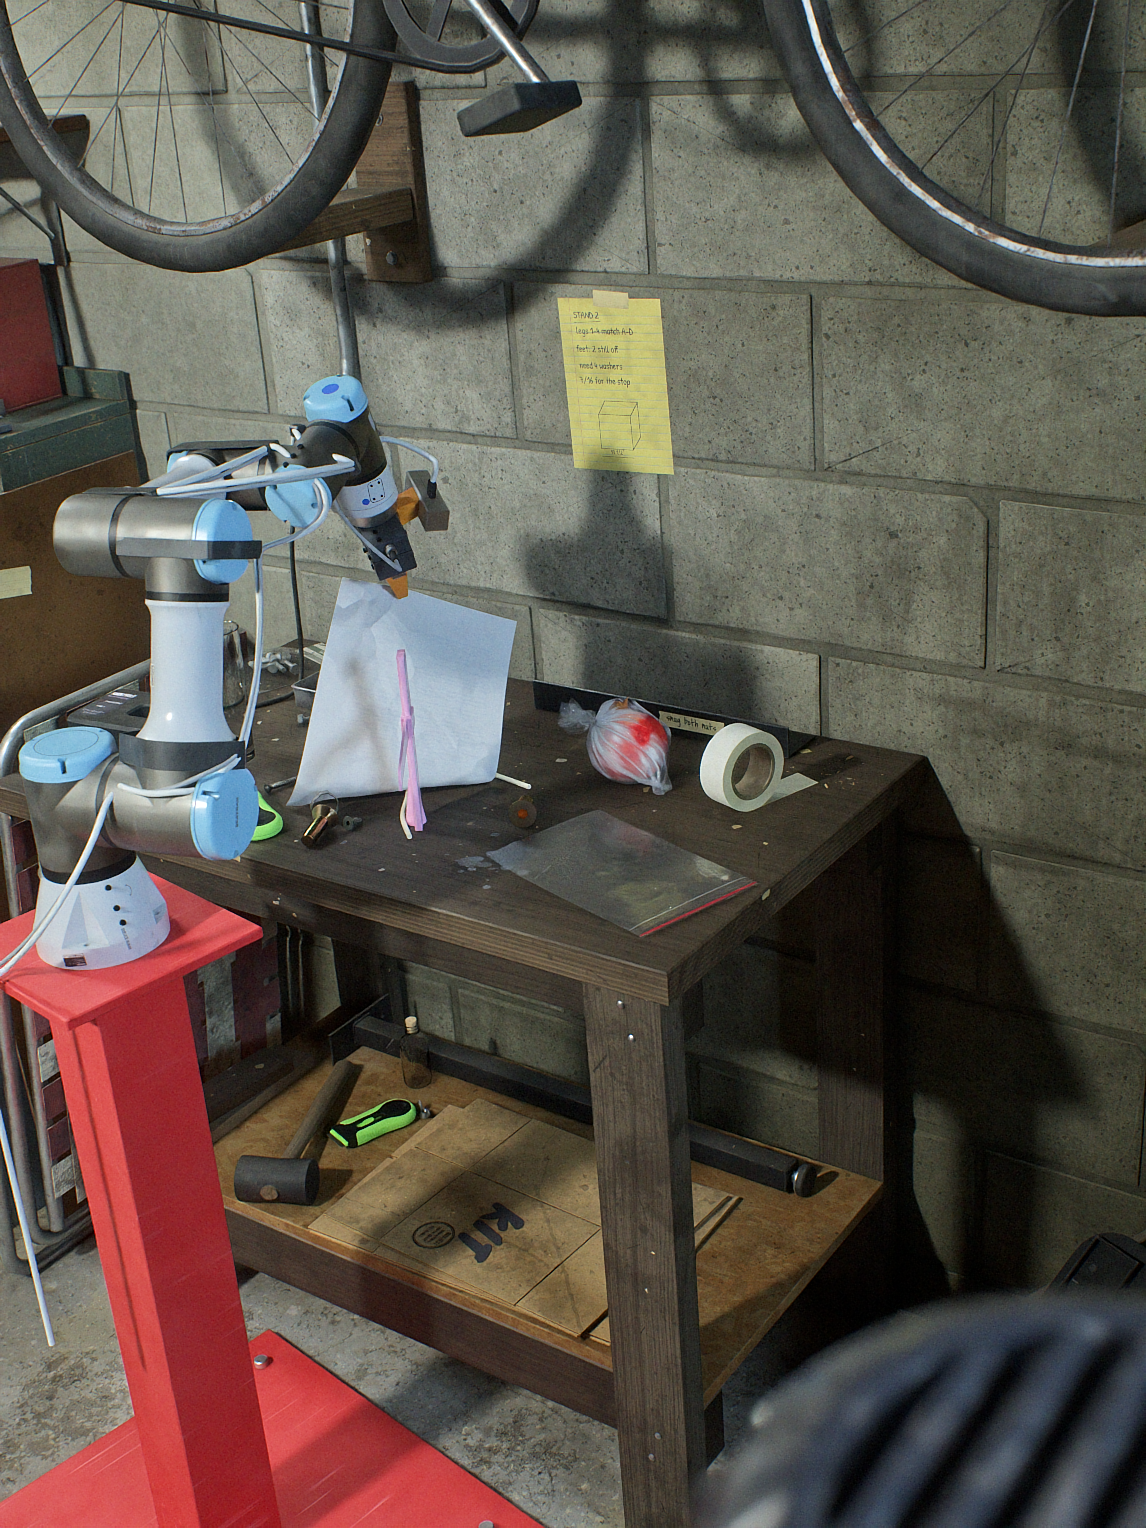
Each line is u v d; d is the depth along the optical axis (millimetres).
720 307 2062
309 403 1890
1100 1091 2160
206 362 2547
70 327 2677
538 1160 2396
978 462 1956
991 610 2017
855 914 2201
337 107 1811
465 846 1991
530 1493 2220
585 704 2282
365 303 2350
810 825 1978
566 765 2166
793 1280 2174
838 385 2016
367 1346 2474
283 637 2663
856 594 2100
